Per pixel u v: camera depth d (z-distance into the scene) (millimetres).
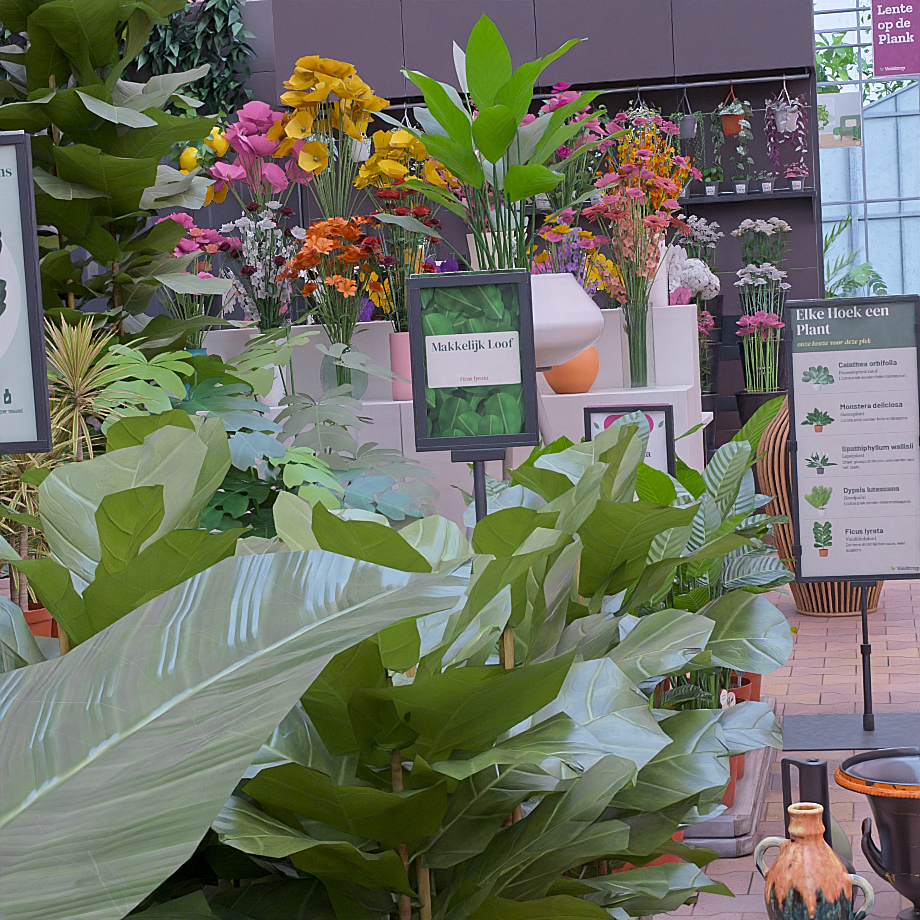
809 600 7342
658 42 9854
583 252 6939
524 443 2601
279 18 10207
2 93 5689
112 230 5654
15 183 2751
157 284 5677
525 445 2601
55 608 1994
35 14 5362
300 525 1928
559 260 7020
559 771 1686
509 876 2032
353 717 1835
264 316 7289
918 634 6876
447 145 6083
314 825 1860
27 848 771
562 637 2471
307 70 7521
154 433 2174
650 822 2232
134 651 874
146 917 1857
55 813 782
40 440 2774
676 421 6886
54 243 6055
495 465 7022
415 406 2605
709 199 10070
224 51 10836
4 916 744
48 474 2313
